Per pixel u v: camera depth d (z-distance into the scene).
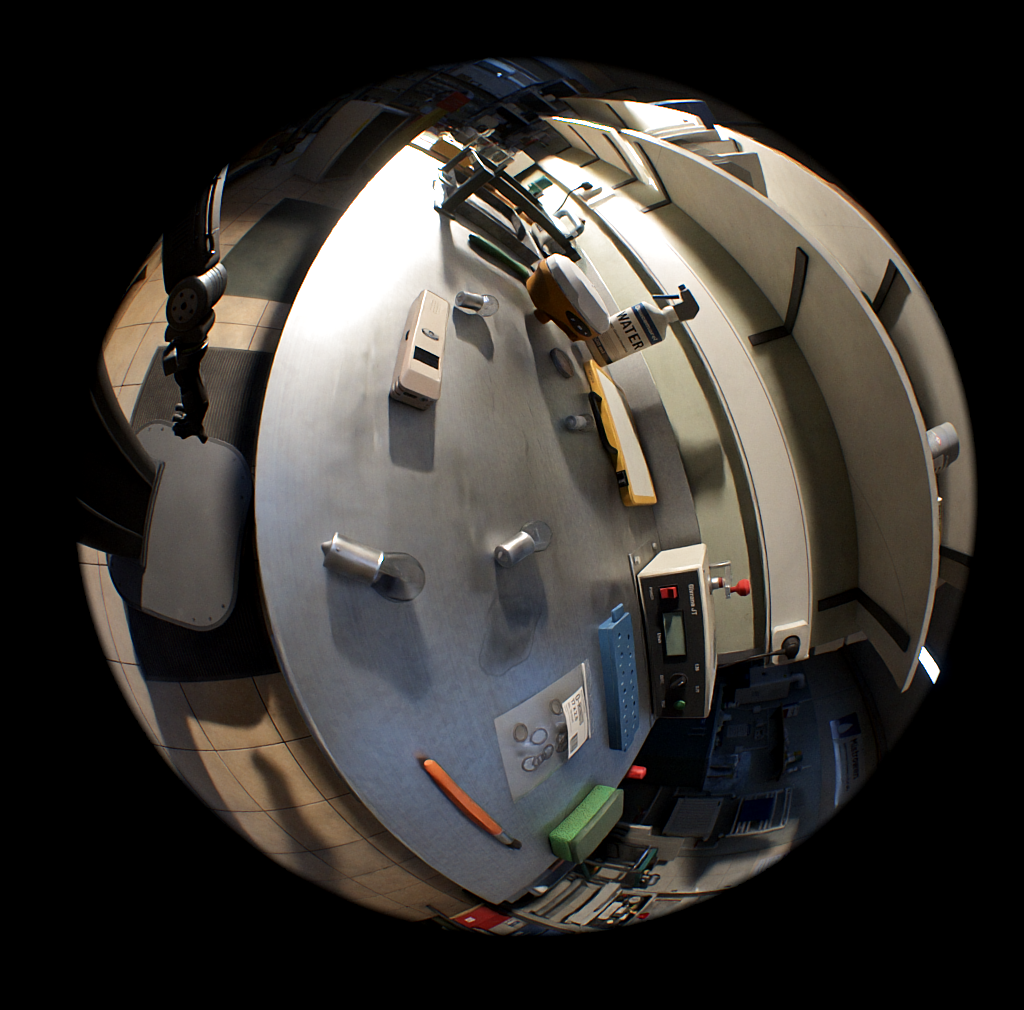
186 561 0.257
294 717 0.448
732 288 0.383
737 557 0.433
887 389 0.103
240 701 0.331
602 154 0.422
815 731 0.836
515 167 0.635
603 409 0.403
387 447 0.133
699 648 0.279
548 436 0.265
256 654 0.447
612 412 0.416
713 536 0.466
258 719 0.347
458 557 0.151
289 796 0.233
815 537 0.328
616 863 0.459
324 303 0.109
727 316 0.407
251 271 0.489
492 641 0.152
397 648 0.108
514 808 0.108
